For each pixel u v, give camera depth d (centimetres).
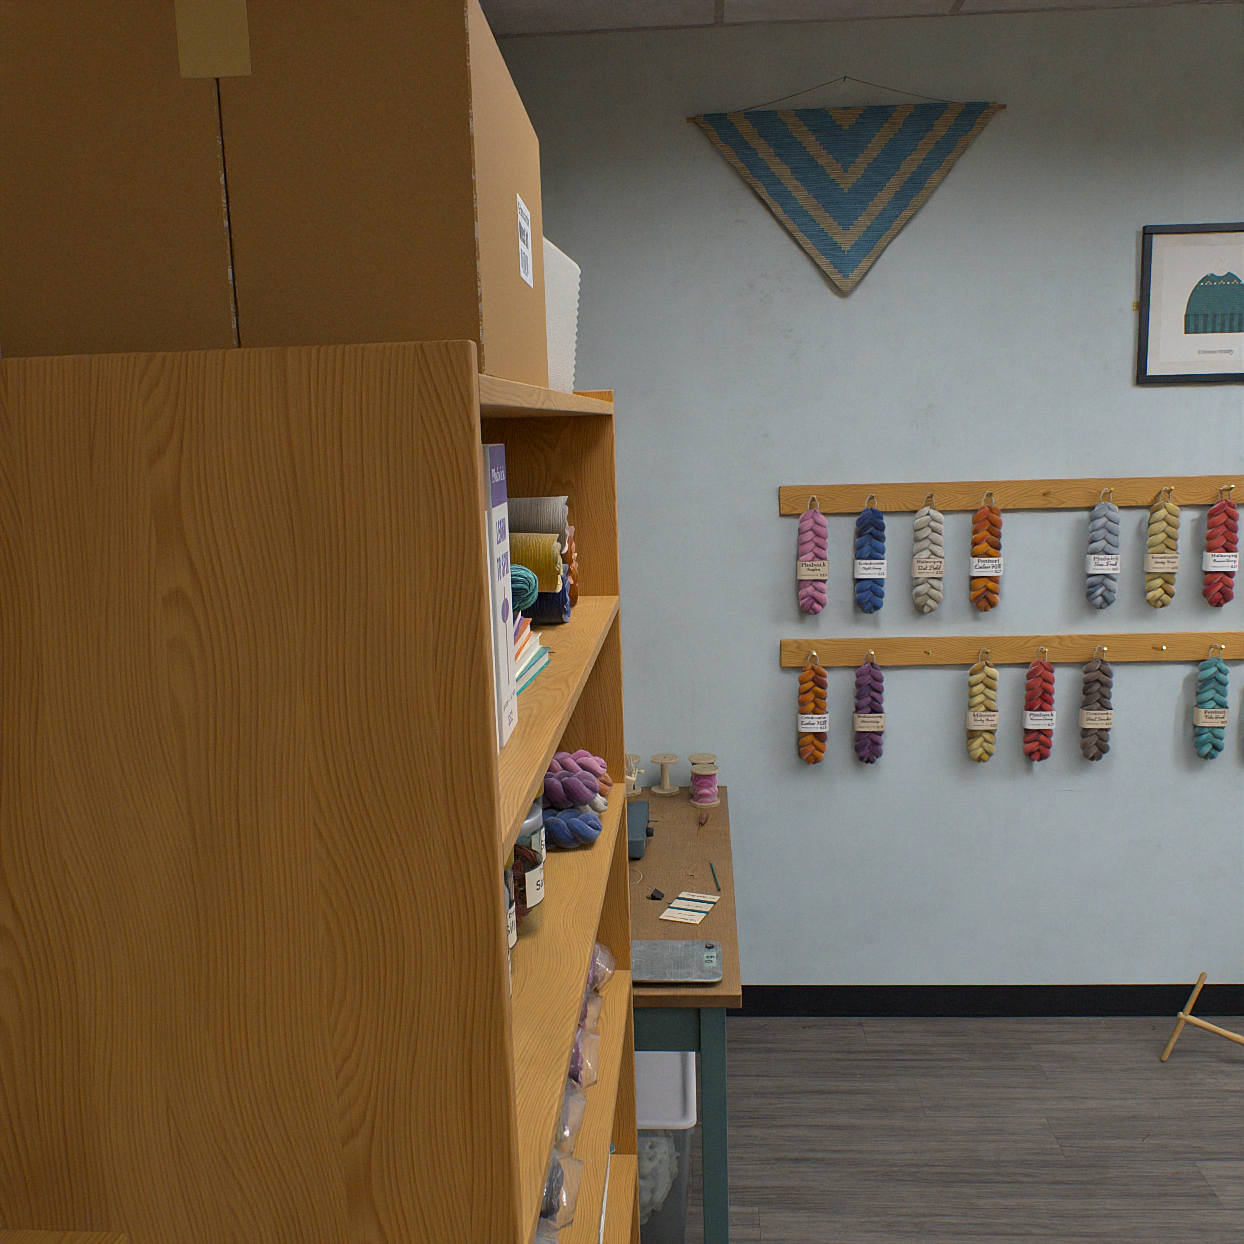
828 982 348.9
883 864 341.1
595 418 188.4
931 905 342.4
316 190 76.7
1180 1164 275.4
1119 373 311.8
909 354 314.4
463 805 77.3
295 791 77.8
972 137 300.9
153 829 79.0
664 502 325.8
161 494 74.7
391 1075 81.3
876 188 305.4
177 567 75.5
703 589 329.6
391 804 77.6
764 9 291.2
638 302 316.4
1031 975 344.5
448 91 75.3
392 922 79.1
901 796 337.0
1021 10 295.3
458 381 72.2
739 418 320.3
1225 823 332.4
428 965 79.6
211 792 78.2
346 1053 81.2
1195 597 321.3
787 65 303.0
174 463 74.3
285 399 73.1
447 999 79.9
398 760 77.0
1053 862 337.7
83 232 77.6
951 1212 261.8
